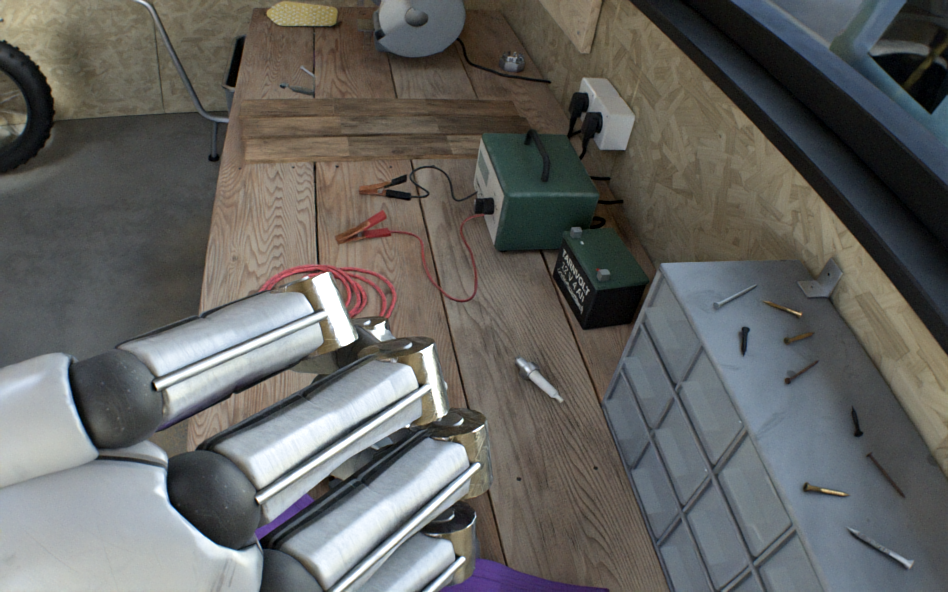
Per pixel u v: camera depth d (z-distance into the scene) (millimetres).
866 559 446
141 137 2757
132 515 92
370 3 2745
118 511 91
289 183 1107
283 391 801
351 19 1655
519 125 1306
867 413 555
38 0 2398
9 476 88
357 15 1679
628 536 708
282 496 112
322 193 1097
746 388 564
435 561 152
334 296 139
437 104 1334
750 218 811
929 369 542
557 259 980
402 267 987
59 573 86
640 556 690
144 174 2563
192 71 2803
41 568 85
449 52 1552
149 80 2785
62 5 2443
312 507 127
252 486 106
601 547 695
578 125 1338
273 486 108
